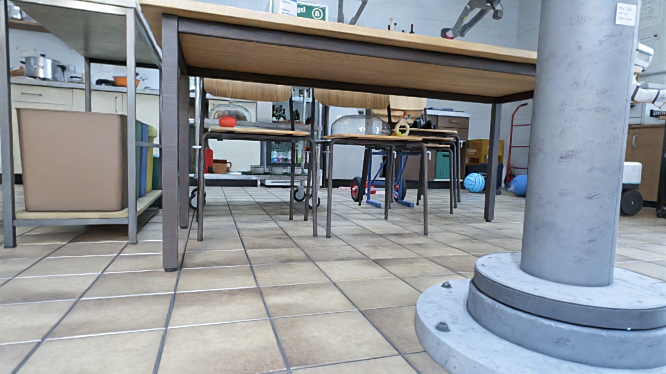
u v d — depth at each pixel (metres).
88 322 0.776
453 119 4.605
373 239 1.657
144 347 0.686
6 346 0.675
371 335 0.762
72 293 0.927
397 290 1.027
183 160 1.709
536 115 0.716
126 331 0.744
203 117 1.851
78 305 0.858
